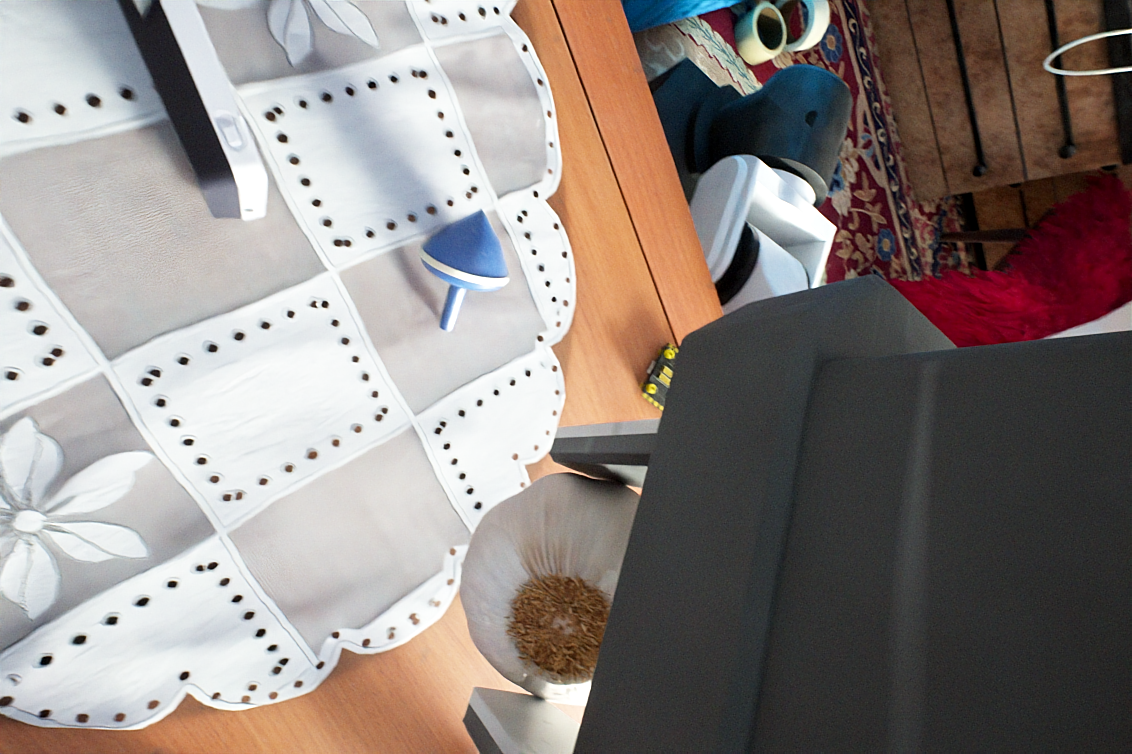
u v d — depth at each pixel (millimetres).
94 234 244
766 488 64
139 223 251
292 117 279
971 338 1166
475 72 326
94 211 243
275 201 278
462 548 340
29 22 229
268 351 279
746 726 56
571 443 132
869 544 54
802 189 731
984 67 1215
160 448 259
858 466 59
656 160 402
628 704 67
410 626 326
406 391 317
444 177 320
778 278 678
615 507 125
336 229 293
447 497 334
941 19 1227
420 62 310
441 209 321
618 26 378
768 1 1153
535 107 346
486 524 130
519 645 122
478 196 332
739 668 58
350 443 302
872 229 1392
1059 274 1098
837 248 1324
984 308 1111
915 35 1280
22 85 229
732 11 1103
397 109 305
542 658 120
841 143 752
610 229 386
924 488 52
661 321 414
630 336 400
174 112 196
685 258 422
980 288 1092
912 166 1442
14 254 231
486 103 334
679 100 833
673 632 66
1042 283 1071
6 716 240
